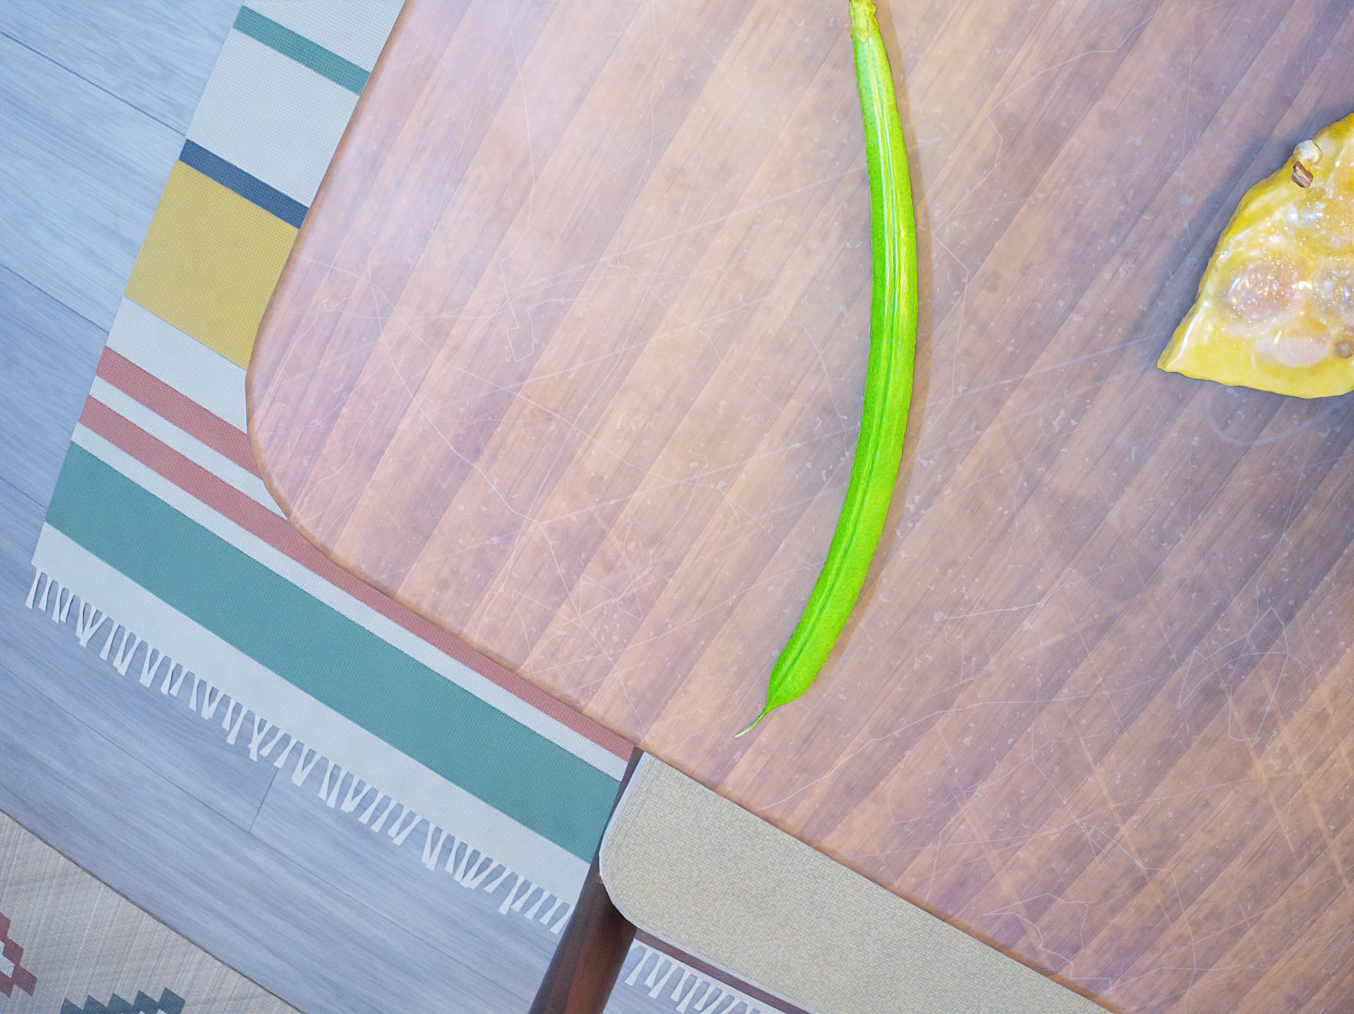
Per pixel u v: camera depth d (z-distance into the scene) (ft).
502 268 0.884
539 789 3.844
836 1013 2.097
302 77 3.373
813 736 0.937
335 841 4.065
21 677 4.147
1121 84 0.772
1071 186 0.797
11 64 3.535
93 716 4.125
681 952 2.261
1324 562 0.829
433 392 0.919
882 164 0.792
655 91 0.831
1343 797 0.872
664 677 0.947
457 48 0.847
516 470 0.923
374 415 0.932
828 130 0.817
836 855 0.964
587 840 3.863
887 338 0.817
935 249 0.825
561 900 3.947
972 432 0.854
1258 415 0.812
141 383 3.724
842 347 0.855
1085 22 0.766
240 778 4.070
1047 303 0.821
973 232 0.817
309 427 0.945
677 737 0.958
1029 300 0.822
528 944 4.034
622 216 0.858
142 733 4.101
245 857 4.161
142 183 3.561
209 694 4.000
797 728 0.938
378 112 0.869
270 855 4.136
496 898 4.005
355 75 3.345
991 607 0.885
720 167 0.837
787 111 0.819
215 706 3.999
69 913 4.401
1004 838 0.932
